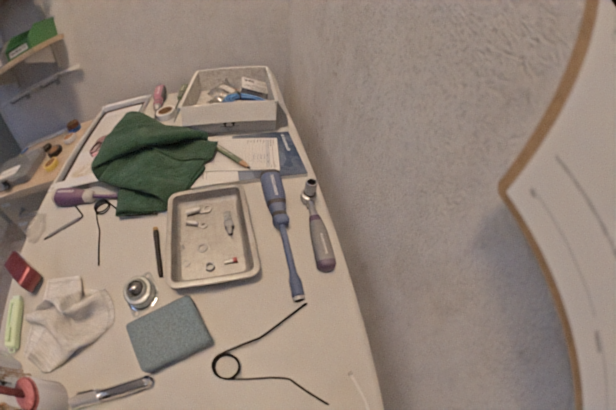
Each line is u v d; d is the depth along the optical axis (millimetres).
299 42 514
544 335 78
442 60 141
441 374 183
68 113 668
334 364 257
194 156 439
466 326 159
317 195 411
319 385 243
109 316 281
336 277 324
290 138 495
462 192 161
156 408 220
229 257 336
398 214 265
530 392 75
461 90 134
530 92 73
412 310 244
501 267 125
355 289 408
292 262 320
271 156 453
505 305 118
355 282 407
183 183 404
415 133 209
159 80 676
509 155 107
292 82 656
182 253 338
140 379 226
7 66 310
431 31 137
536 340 84
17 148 1358
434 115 175
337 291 312
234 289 313
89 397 202
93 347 254
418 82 182
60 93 591
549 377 64
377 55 233
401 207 257
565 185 59
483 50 96
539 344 81
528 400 74
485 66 101
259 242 355
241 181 419
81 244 347
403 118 223
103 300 281
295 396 237
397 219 268
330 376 249
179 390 236
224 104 461
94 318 276
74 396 201
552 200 70
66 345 230
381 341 317
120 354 254
